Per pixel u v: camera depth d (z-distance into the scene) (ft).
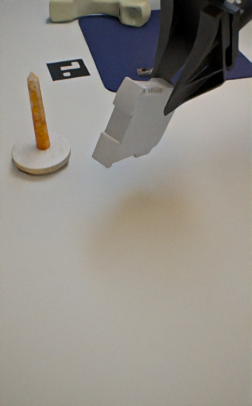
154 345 1.209
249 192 1.679
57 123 2.019
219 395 1.108
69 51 2.590
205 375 1.147
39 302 1.309
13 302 1.308
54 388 1.118
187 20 1.396
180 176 1.746
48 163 1.707
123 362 1.172
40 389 1.116
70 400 1.096
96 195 1.660
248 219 1.572
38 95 1.586
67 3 2.807
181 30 1.426
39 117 1.650
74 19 2.967
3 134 1.952
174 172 1.764
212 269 1.405
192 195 1.664
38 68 2.426
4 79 2.330
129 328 1.248
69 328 1.246
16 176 1.738
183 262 1.426
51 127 1.995
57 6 2.813
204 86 1.495
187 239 1.500
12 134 1.952
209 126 2.012
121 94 1.260
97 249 1.463
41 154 1.749
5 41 2.695
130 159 1.824
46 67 2.434
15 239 1.493
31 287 1.348
